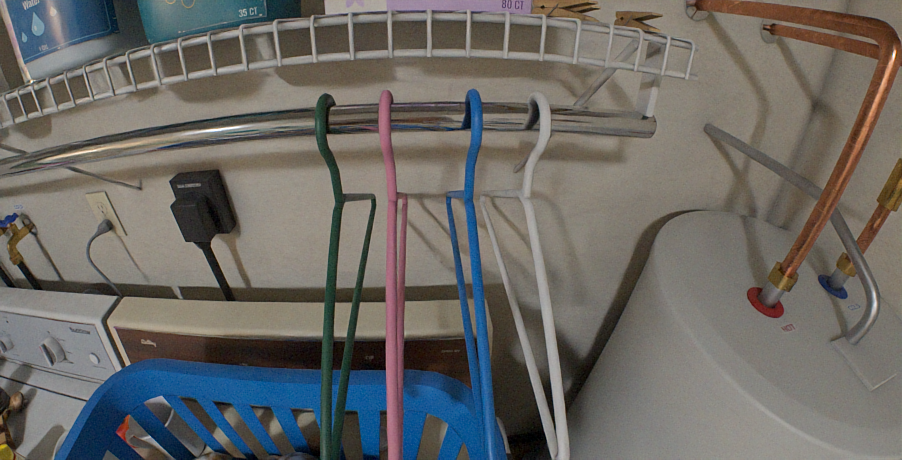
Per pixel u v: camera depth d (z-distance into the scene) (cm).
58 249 61.1
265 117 25.1
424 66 48.1
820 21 22.7
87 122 45.6
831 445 19.4
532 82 50.3
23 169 23.6
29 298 49.4
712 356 30.7
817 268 40.5
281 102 49.3
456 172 58.6
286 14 26.5
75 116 44.5
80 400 48.5
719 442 29.7
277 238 63.9
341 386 28.0
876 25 16.8
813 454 20.7
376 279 71.5
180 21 22.7
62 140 46.5
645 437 41.0
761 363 28.2
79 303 50.6
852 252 27.8
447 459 37.8
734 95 51.4
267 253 65.9
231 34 19.3
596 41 46.6
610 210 65.2
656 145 57.3
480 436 24.6
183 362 35.5
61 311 48.1
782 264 32.3
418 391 36.1
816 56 45.6
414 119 26.0
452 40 46.1
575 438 63.6
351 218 62.5
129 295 71.1
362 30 44.4
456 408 34.7
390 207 30.1
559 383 23.7
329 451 21.0
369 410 37.3
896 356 24.3
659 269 43.2
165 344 50.0
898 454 16.0
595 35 46.1
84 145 23.9
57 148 23.8
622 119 26.8
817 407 22.4
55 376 51.2
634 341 46.5
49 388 48.4
